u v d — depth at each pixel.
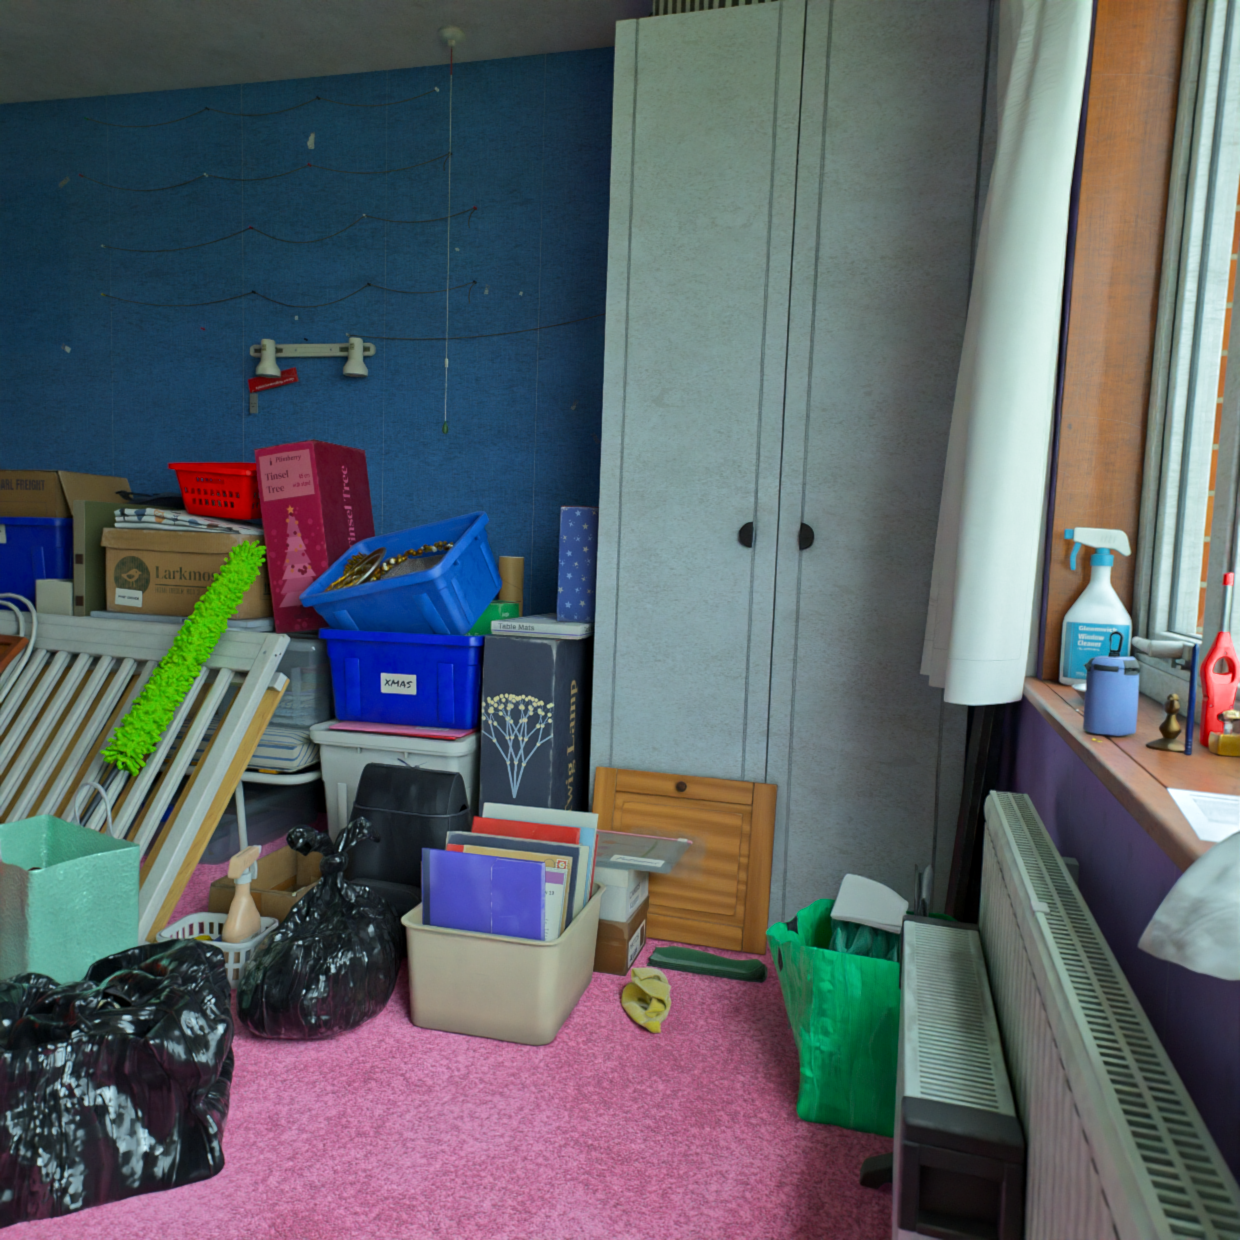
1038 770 1.689
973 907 2.056
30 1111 1.374
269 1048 1.795
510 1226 1.353
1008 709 2.193
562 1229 1.351
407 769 2.236
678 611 2.372
